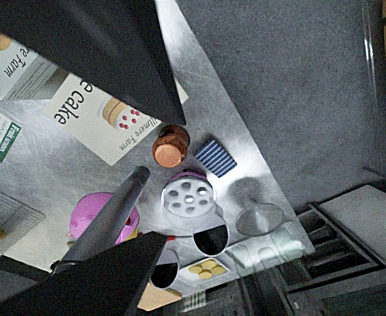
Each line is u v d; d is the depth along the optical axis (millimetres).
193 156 355
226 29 908
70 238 501
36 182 381
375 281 999
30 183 382
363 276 1045
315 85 1077
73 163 356
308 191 1598
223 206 442
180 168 371
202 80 275
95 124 210
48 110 199
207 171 377
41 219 424
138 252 55
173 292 710
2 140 321
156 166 366
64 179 379
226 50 960
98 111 201
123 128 214
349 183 1556
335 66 1021
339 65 1018
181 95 194
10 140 321
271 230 400
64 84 184
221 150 324
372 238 1206
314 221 1674
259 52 970
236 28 906
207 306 1490
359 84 1081
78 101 194
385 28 796
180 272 636
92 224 196
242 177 390
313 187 1571
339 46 965
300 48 965
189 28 237
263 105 1138
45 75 203
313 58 994
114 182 387
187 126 317
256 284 1849
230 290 1471
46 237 495
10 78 179
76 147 335
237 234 513
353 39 948
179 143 239
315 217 1639
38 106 290
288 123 1214
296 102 1133
